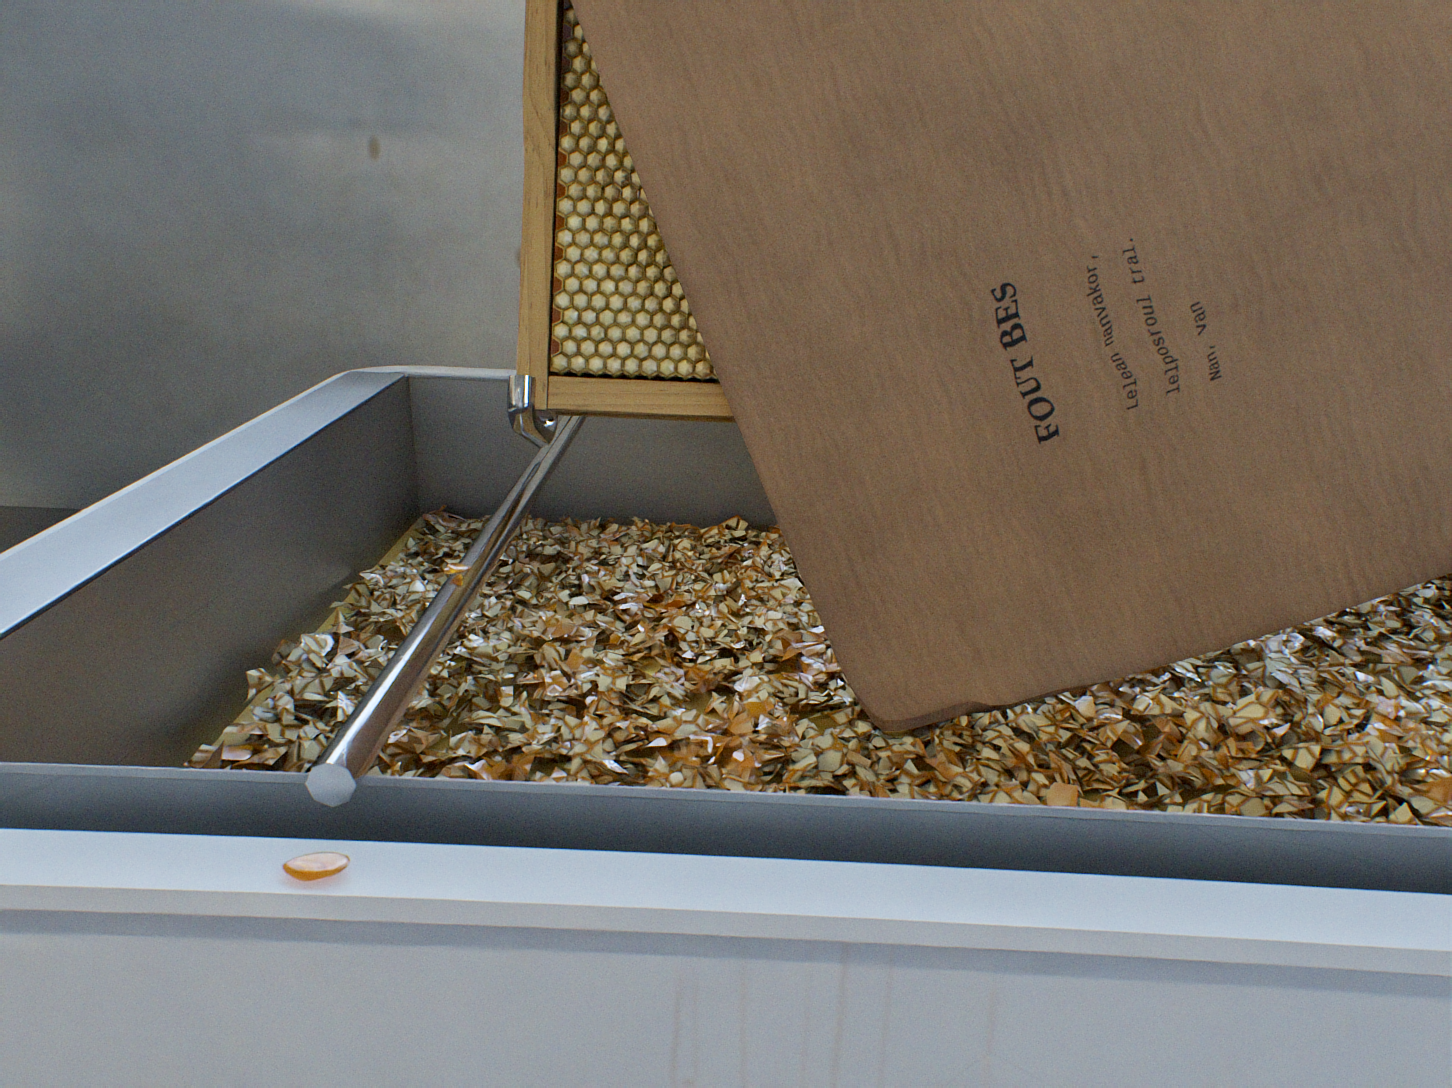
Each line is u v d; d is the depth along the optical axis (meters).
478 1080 0.204
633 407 0.366
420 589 0.454
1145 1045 0.198
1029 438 0.359
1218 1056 0.198
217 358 0.701
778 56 0.342
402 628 0.409
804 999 0.196
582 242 0.362
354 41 0.649
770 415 0.361
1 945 0.195
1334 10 0.341
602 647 0.421
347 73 0.654
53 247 0.684
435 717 0.360
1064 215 0.344
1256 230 0.343
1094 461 0.359
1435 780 0.339
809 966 0.194
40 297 0.693
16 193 0.676
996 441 0.360
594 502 0.562
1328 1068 0.199
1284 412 0.352
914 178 0.343
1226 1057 0.198
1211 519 0.360
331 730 0.349
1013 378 0.355
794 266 0.349
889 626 0.374
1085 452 0.359
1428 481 0.355
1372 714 0.382
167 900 0.177
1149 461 0.358
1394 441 0.353
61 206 0.677
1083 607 0.368
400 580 0.474
